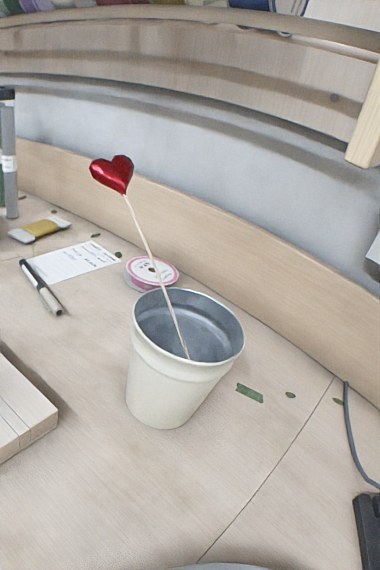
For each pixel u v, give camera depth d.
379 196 0.266
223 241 0.443
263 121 0.329
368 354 0.335
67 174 0.622
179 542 0.268
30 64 0.541
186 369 0.261
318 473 0.299
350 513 0.268
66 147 0.619
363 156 0.155
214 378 0.268
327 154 0.291
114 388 0.377
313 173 0.316
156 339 0.354
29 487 0.305
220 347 0.311
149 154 0.489
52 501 0.296
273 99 0.293
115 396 0.370
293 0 0.170
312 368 0.395
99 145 0.556
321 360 0.395
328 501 0.279
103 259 0.551
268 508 0.281
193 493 0.296
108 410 0.358
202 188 0.450
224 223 0.427
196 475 0.308
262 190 0.380
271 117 0.319
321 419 0.343
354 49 0.169
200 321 0.325
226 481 0.302
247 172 0.384
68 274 0.521
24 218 0.656
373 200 0.274
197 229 0.468
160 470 0.313
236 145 0.375
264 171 0.364
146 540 0.271
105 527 0.279
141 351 0.284
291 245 0.370
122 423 0.348
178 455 0.322
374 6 0.162
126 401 0.361
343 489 0.285
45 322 0.448
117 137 0.517
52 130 0.621
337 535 0.255
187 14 0.213
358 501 0.265
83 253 0.563
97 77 0.458
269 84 0.286
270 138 0.335
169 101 0.411
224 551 0.259
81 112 0.543
